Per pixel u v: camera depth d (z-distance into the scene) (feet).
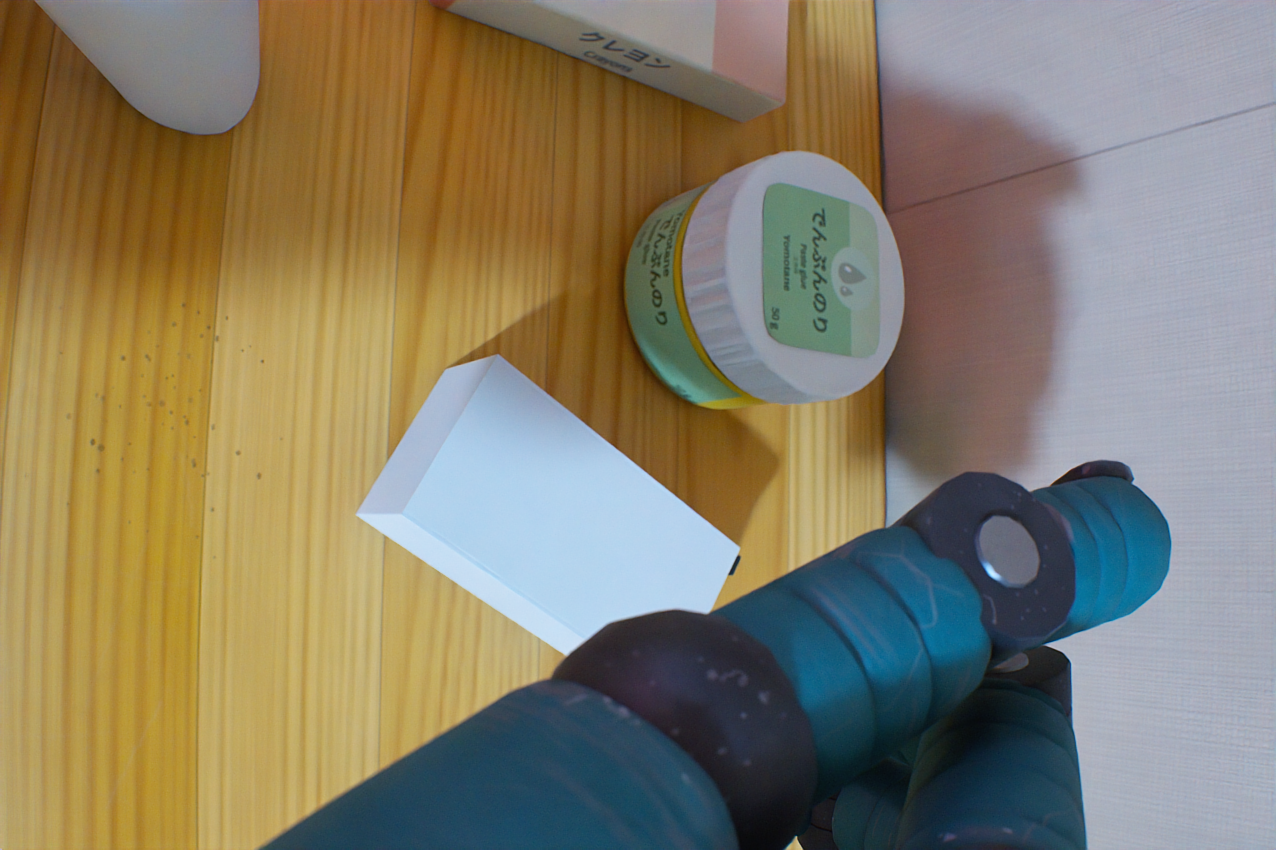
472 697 0.752
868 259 0.815
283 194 0.700
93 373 0.623
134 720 0.620
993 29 0.946
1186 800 0.735
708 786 0.223
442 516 0.661
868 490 0.996
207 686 0.647
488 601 0.755
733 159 0.931
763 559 0.915
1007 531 0.306
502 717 0.232
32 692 0.587
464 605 0.754
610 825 0.203
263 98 0.696
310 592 0.691
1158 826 0.751
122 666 0.619
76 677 0.602
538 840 0.195
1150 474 0.791
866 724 0.263
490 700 0.760
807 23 1.002
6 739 0.575
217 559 0.658
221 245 0.674
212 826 0.640
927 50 1.014
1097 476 0.356
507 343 0.790
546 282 0.813
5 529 0.586
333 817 0.206
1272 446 0.708
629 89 0.872
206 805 0.639
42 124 0.612
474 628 0.757
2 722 0.575
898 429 1.017
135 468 0.633
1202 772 0.727
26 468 0.596
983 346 0.939
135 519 0.631
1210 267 0.758
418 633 0.733
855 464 0.988
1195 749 0.734
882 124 1.061
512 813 0.200
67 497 0.609
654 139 0.883
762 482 0.921
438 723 0.735
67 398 0.613
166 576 0.639
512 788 0.206
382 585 0.721
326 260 0.715
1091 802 0.803
